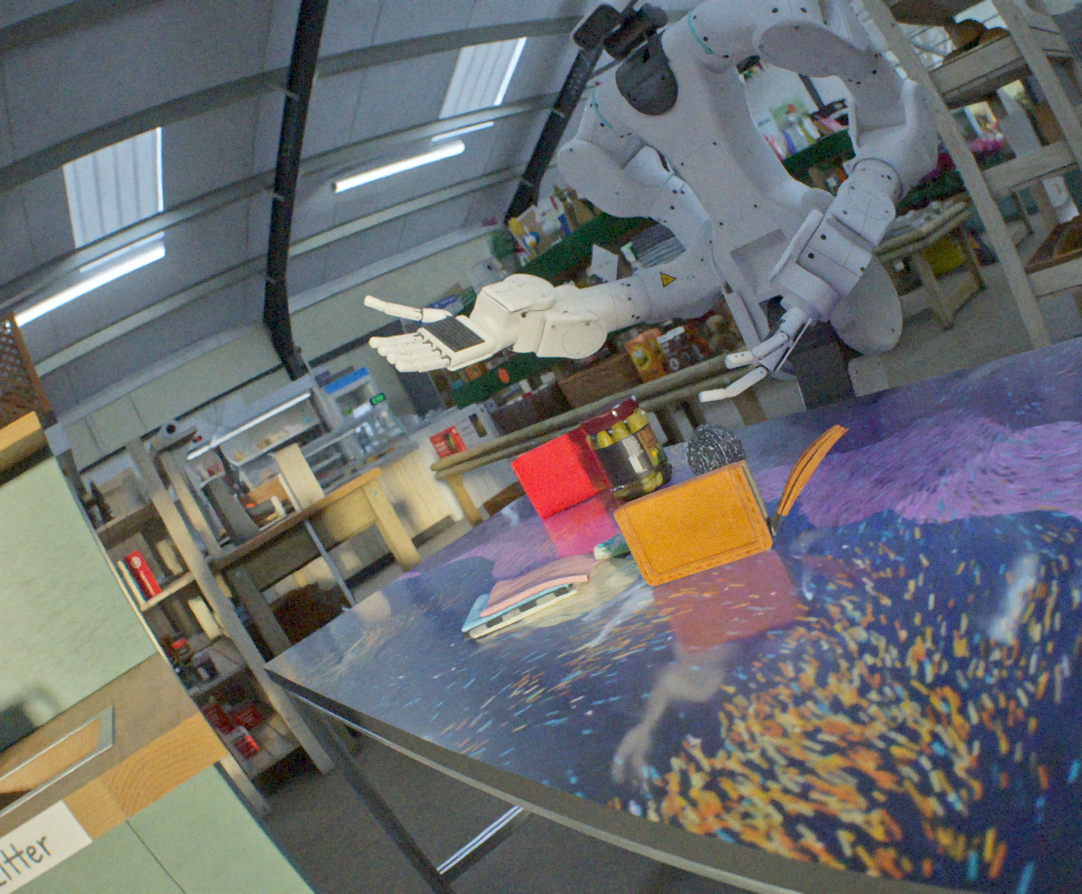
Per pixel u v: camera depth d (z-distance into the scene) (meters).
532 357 4.270
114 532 2.790
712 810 0.371
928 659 0.389
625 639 0.654
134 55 4.712
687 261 1.166
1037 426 0.579
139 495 3.297
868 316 1.014
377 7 6.100
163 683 0.538
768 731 0.415
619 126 1.117
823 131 4.466
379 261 10.111
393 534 2.962
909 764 0.319
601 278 3.680
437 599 1.125
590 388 3.767
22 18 3.612
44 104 4.417
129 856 0.358
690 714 0.481
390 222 9.528
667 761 0.441
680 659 0.565
